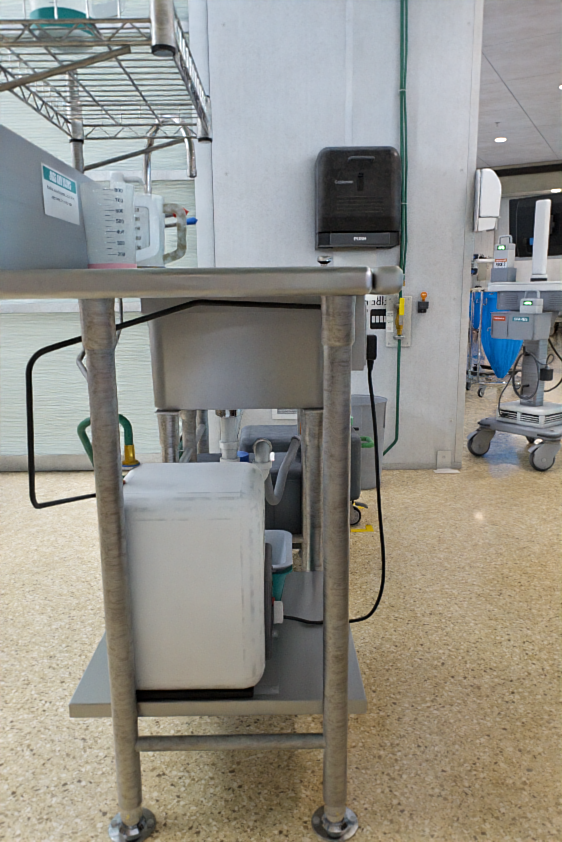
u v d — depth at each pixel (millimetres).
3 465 3259
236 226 2980
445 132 2907
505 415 3312
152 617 1026
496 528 2415
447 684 1466
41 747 1278
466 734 1301
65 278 866
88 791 1164
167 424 1479
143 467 1169
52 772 1211
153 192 3006
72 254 1262
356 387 3137
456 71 2856
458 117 2894
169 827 1084
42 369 3169
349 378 924
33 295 873
